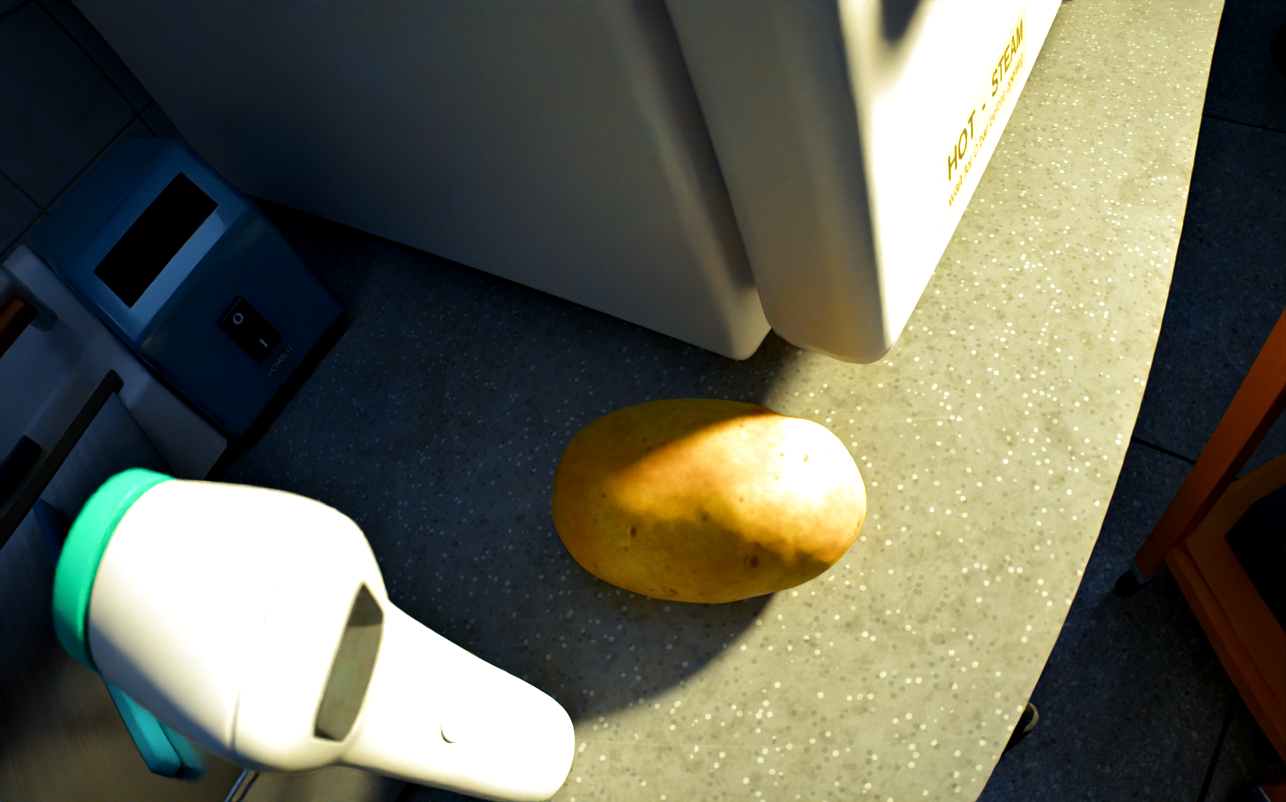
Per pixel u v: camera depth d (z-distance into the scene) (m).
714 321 0.214
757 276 0.189
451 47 0.172
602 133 0.169
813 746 0.177
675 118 0.157
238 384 0.293
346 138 0.259
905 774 0.165
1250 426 0.540
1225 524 0.737
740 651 0.198
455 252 0.292
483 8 0.151
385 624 0.114
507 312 0.306
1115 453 0.192
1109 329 0.214
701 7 0.122
